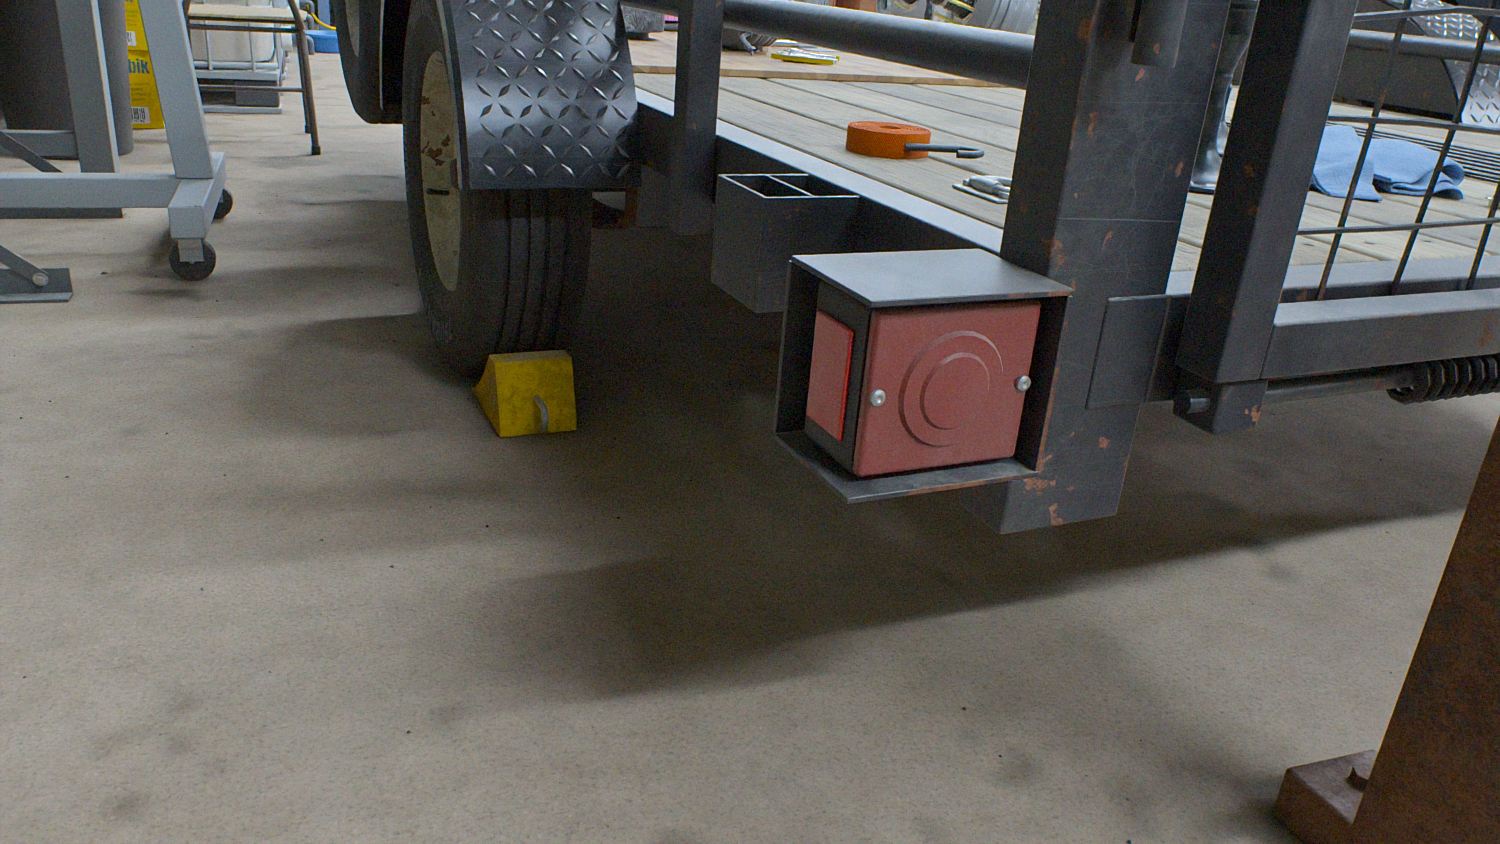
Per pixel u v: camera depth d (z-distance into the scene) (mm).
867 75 1900
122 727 941
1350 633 1234
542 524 1327
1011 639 1172
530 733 974
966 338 634
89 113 2469
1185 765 1001
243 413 1560
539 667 1065
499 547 1269
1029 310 649
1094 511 761
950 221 869
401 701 1001
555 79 1378
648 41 2227
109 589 1130
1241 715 1077
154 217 2529
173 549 1211
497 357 1555
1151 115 651
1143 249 689
